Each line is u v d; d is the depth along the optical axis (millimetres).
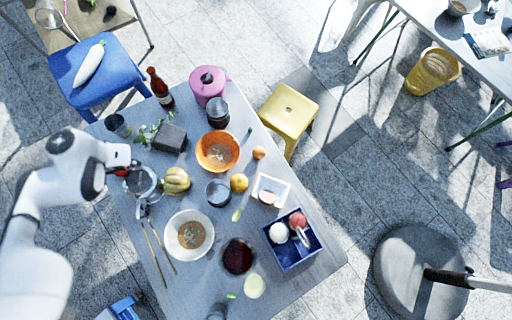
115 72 1168
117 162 755
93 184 642
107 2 1493
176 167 909
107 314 960
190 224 897
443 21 1297
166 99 974
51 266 503
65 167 615
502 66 1235
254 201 955
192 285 856
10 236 547
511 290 899
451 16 1311
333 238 934
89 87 1136
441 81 1539
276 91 1357
